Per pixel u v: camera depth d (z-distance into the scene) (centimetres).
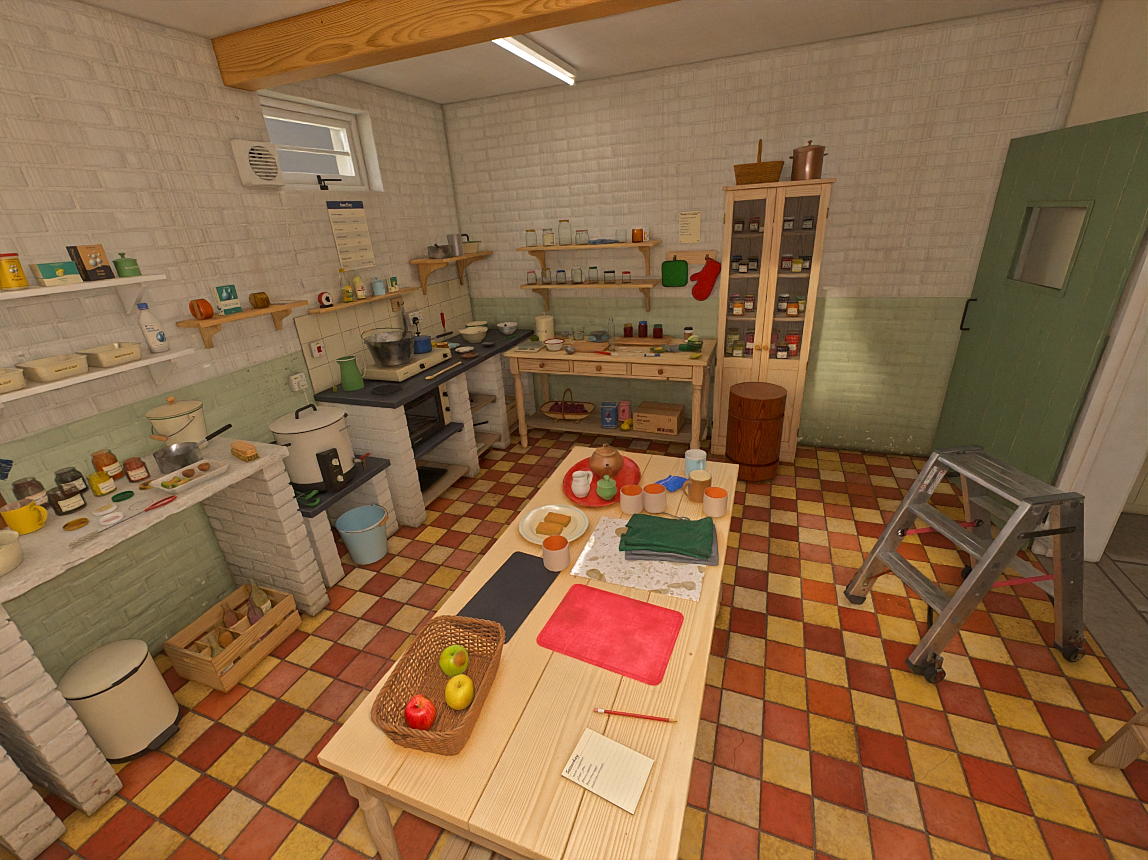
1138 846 141.8
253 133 249.0
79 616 201.5
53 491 174.2
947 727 176.3
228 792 170.7
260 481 216.1
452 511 327.6
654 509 170.7
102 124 193.9
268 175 257.4
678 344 368.9
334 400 291.2
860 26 267.4
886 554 219.0
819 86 296.7
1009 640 208.4
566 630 126.7
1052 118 266.8
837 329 344.3
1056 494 170.2
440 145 384.6
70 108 184.7
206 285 234.9
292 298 277.7
